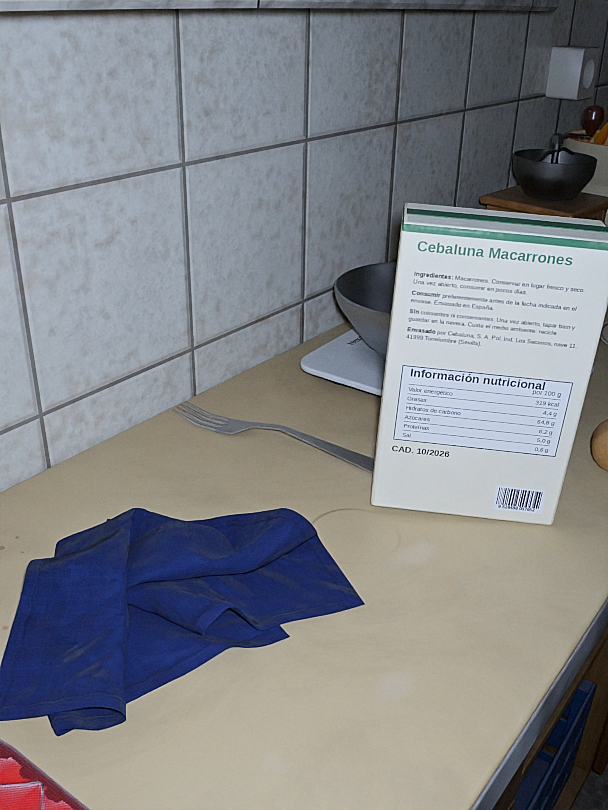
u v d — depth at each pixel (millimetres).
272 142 656
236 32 586
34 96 471
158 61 537
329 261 776
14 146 471
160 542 450
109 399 598
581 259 430
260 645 412
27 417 542
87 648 394
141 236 574
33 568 426
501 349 460
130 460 576
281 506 528
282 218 697
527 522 514
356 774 347
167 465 571
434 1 604
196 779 343
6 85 455
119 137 531
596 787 1328
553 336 452
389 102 775
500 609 443
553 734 1205
